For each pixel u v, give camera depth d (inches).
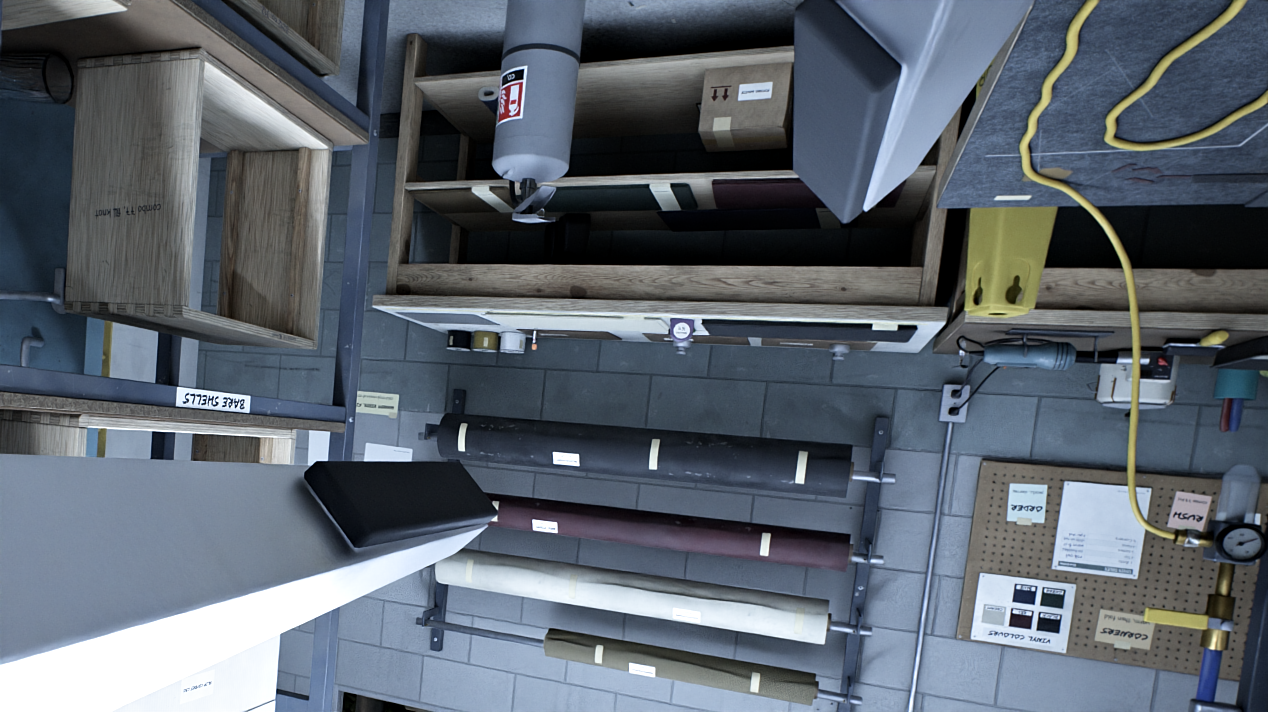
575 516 124.59
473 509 3.54
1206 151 45.16
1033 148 46.78
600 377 134.80
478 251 141.65
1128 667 110.42
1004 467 113.94
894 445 119.53
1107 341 95.27
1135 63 36.59
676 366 130.31
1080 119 42.60
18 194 91.27
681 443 116.34
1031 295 78.71
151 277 58.70
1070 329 90.05
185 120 57.15
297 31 72.41
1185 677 108.23
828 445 110.64
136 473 2.05
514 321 118.14
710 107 104.78
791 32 107.35
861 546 120.24
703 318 103.92
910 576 119.46
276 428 66.42
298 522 2.51
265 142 72.83
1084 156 47.28
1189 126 42.31
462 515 3.38
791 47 98.59
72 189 60.75
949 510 117.32
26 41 58.16
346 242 74.49
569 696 138.92
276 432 66.42
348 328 74.77
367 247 75.01
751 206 109.94
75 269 60.98
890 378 119.37
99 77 59.47
